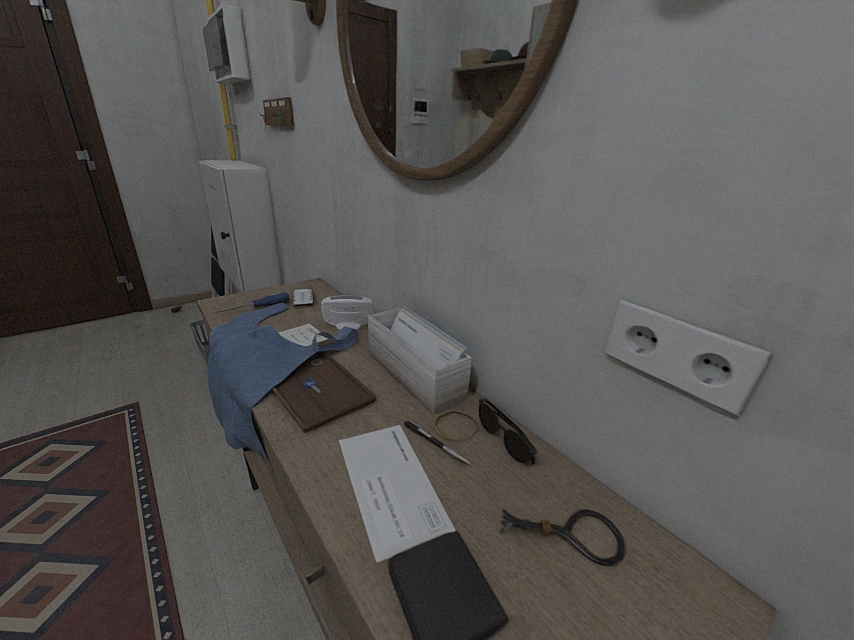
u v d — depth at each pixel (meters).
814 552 0.388
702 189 0.394
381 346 0.826
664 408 0.482
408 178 0.794
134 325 2.580
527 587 0.439
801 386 0.367
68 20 2.015
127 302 2.694
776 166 0.344
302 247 1.408
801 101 0.321
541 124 0.524
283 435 0.640
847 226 0.317
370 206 0.945
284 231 1.533
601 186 0.479
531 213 0.572
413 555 0.448
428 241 0.791
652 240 0.446
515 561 0.467
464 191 0.673
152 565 1.178
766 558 0.426
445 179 0.705
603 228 0.490
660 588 0.444
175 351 2.313
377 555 0.464
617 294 0.496
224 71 1.505
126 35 2.185
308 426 0.645
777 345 0.375
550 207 0.544
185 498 1.407
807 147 0.325
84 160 2.275
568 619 0.411
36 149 2.126
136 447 1.607
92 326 2.538
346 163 0.990
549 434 0.650
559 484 0.576
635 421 0.518
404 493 0.547
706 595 0.438
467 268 0.716
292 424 0.665
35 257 2.297
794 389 0.372
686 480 0.480
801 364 0.363
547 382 0.627
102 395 1.907
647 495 0.529
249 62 1.397
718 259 0.398
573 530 0.508
